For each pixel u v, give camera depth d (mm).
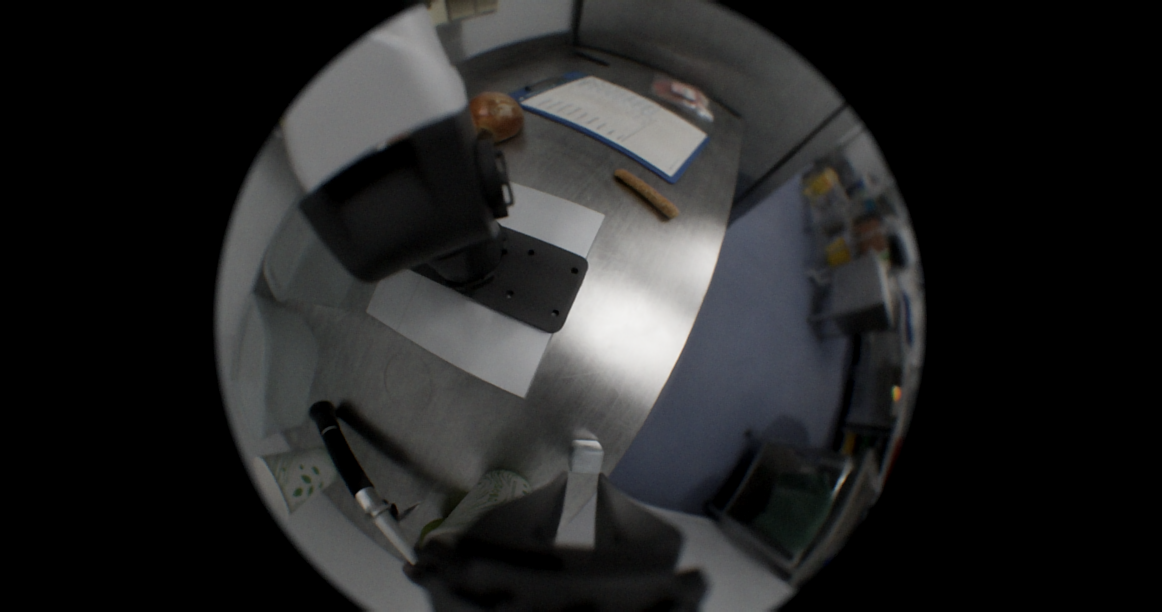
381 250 66
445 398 191
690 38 203
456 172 56
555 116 255
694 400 1108
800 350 1254
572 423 200
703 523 812
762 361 1191
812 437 1163
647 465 1032
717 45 183
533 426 196
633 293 223
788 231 1444
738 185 587
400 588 100
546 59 307
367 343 189
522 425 195
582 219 211
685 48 242
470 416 192
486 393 196
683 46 238
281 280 171
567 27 287
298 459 101
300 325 175
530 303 184
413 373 191
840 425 1234
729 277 1248
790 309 1292
